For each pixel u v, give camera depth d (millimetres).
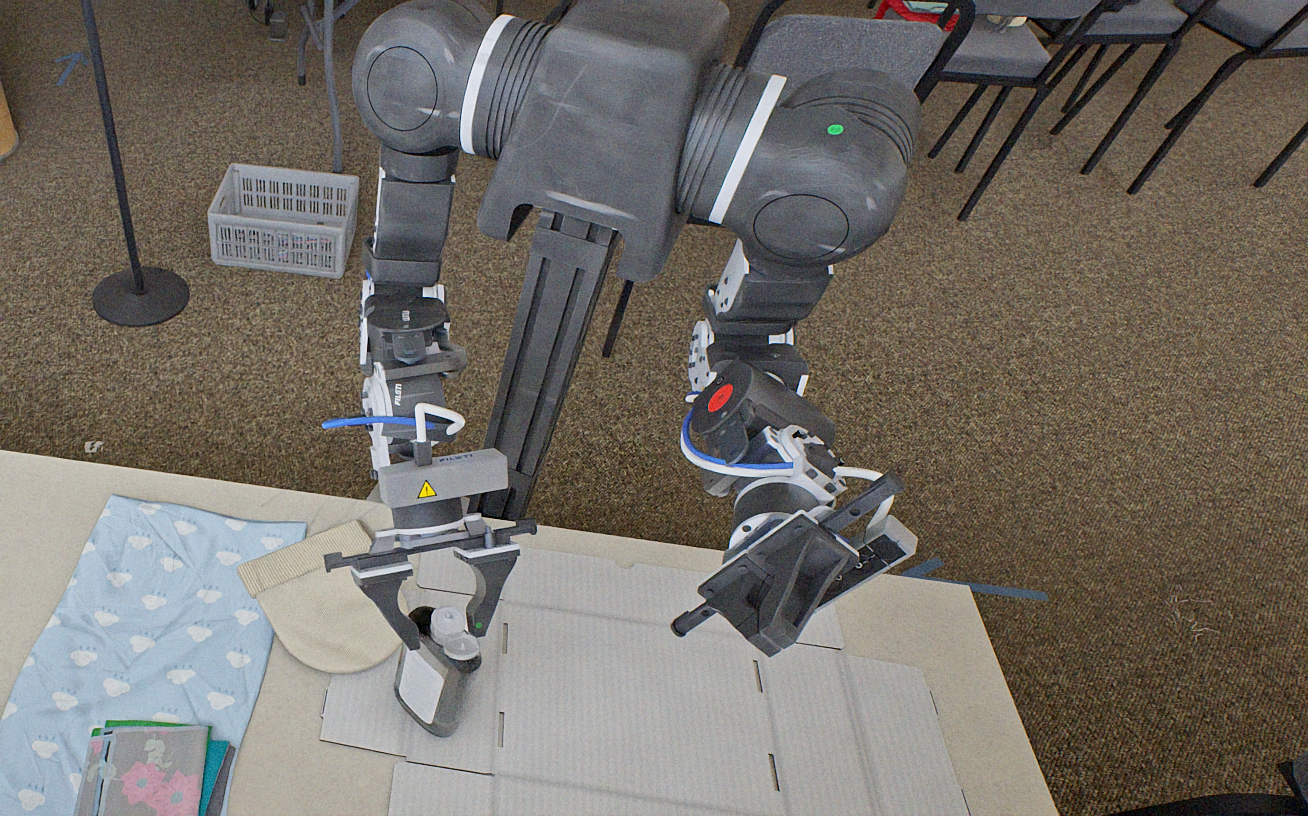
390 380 623
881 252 2603
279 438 2037
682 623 591
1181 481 2024
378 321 681
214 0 3699
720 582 544
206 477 1953
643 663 825
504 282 2454
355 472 1974
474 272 2480
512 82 597
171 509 929
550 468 1999
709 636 846
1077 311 2435
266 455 2001
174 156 2854
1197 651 1729
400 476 577
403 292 796
